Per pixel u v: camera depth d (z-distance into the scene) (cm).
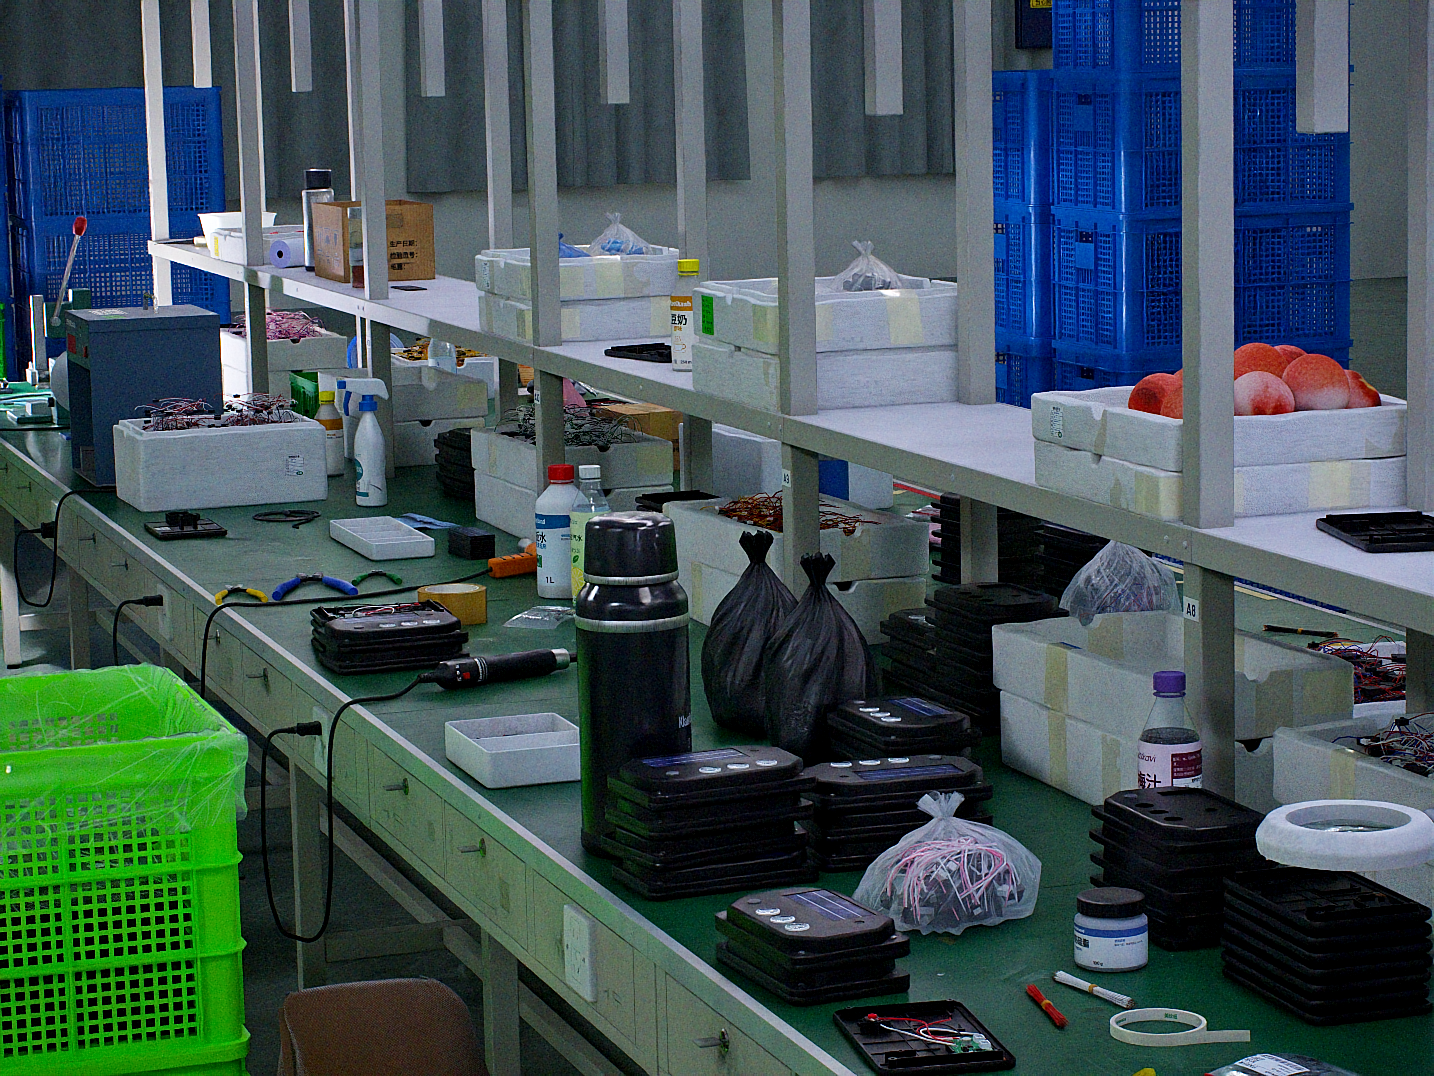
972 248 473.6
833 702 411.3
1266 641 399.5
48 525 699.1
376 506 655.1
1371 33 2152.5
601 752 369.4
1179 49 918.8
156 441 653.2
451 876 415.6
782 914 322.5
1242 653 404.5
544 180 577.0
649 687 367.6
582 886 361.7
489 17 693.3
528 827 387.4
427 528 623.4
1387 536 338.2
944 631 441.2
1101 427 374.9
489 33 693.7
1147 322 925.7
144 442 652.5
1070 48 943.6
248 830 725.4
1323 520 355.2
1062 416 383.6
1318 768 341.6
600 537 367.4
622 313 590.2
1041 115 966.6
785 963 314.4
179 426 669.8
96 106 1191.1
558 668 480.1
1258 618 511.3
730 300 489.3
